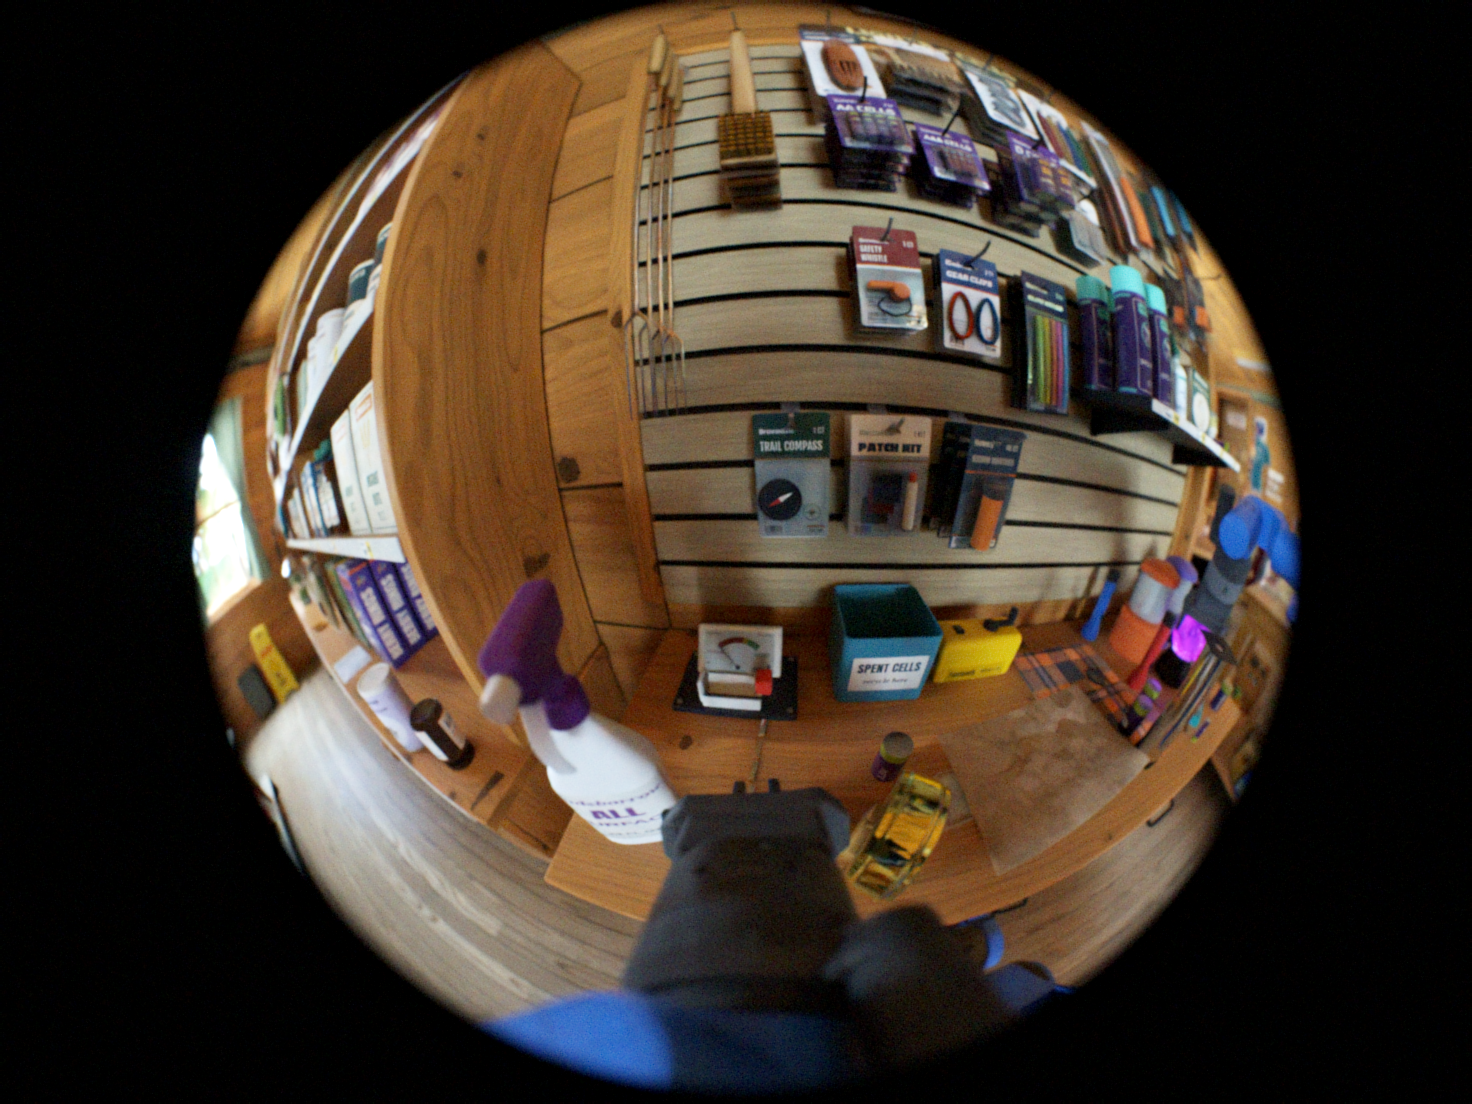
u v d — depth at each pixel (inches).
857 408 15.07
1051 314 8.67
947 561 17.17
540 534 17.41
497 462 13.49
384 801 18.28
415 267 5.00
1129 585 15.24
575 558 21.41
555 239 12.12
